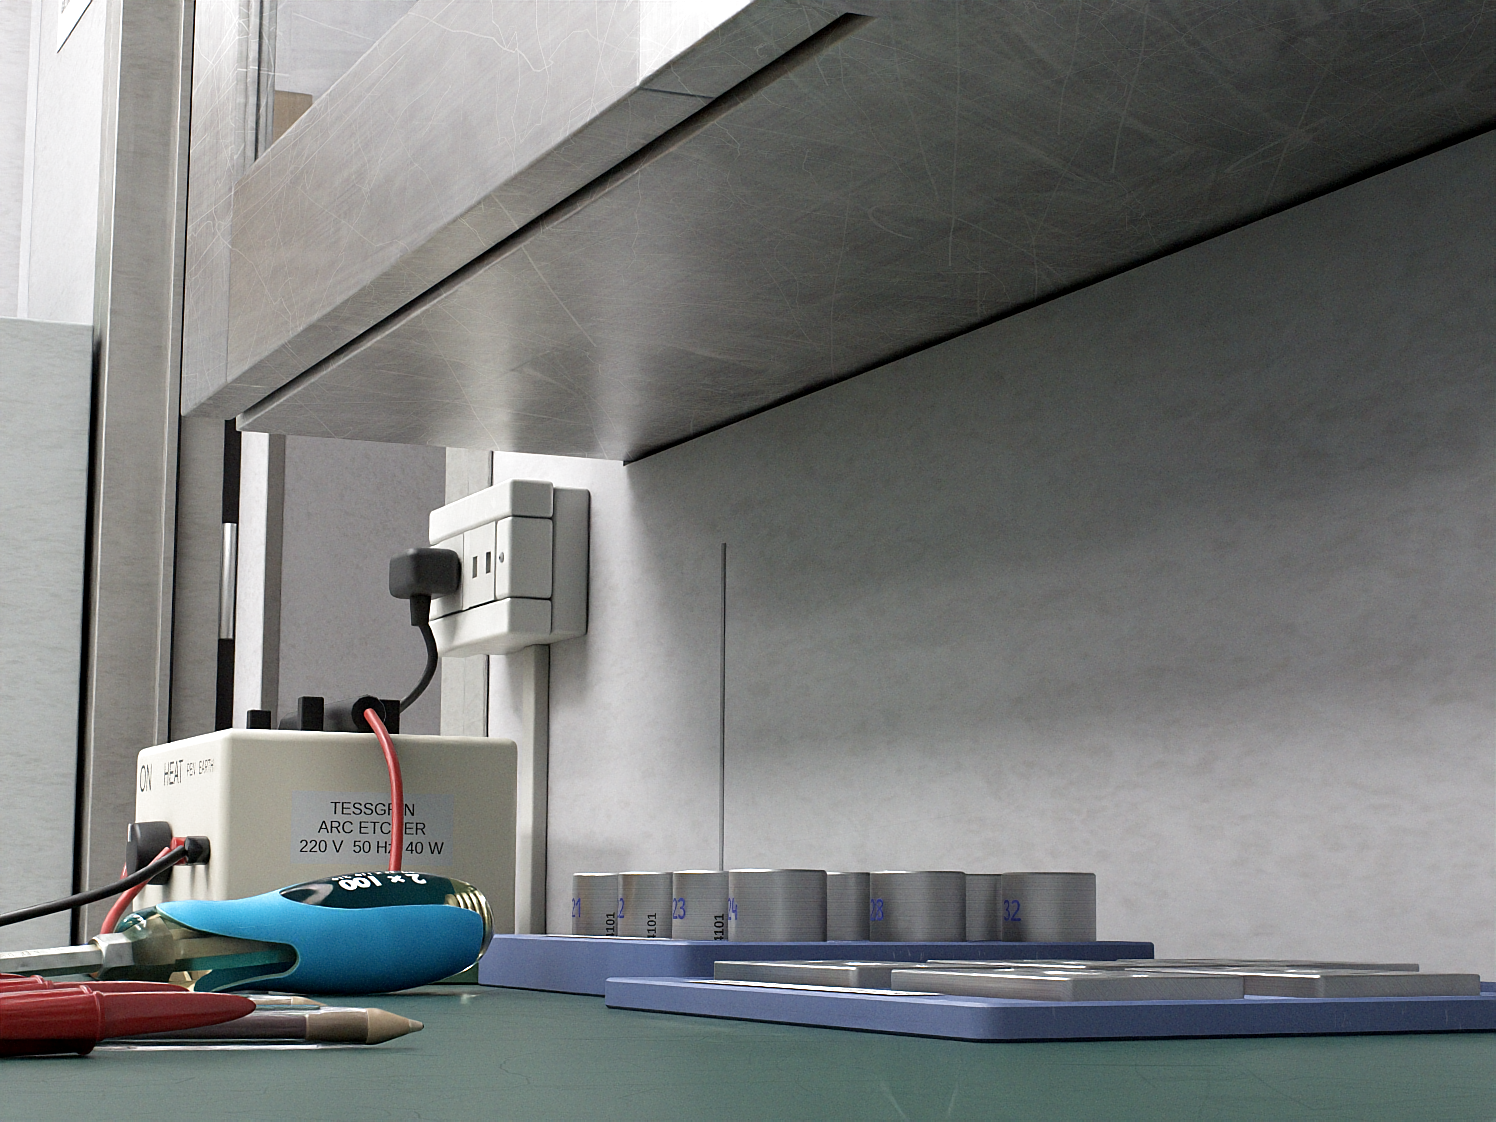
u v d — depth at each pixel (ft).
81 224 8.195
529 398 3.490
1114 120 2.243
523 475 4.381
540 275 2.809
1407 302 2.327
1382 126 2.252
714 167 2.395
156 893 3.965
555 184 2.502
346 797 3.712
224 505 9.244
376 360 3.252
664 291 2.879
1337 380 2.412
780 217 2.567
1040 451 2.882
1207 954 2.542
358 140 2.966
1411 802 2.281
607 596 4.009
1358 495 2.374
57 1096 1.071
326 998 2.227
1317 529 2.426
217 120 3.608
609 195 2.491
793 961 2.091
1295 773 2.434
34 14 9.162
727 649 3.598
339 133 3.041
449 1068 1.284
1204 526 2.591
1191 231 2.608
